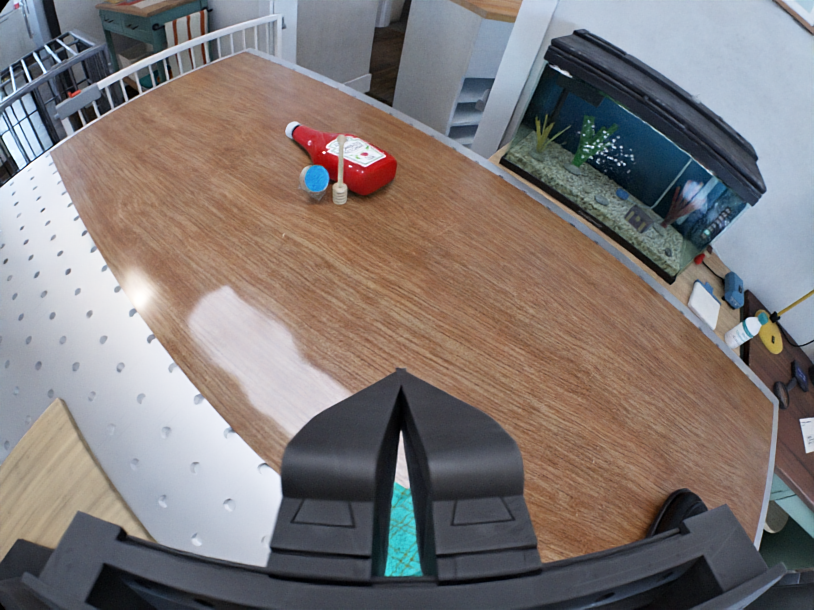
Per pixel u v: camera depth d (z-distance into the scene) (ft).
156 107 1.859
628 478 1.198
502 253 1.658
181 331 1.177
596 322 1.561
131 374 1.052
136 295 1.202
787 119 1.663
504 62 2.953
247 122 1.866
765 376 2.237
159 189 1.496
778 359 2.397
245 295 1.306
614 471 1.206
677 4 1.702
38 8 3.118
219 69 2.208
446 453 0.227
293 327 1.280
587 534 1.065
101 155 1.559
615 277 1.745
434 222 1.677
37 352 0.966
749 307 2.651
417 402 0.328
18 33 6.599
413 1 5.040
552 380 1.366
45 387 0.916
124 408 0.987
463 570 0.173
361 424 0.273
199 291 1.273
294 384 1.175
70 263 1.194
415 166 1.874
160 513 0.854
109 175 1.490
